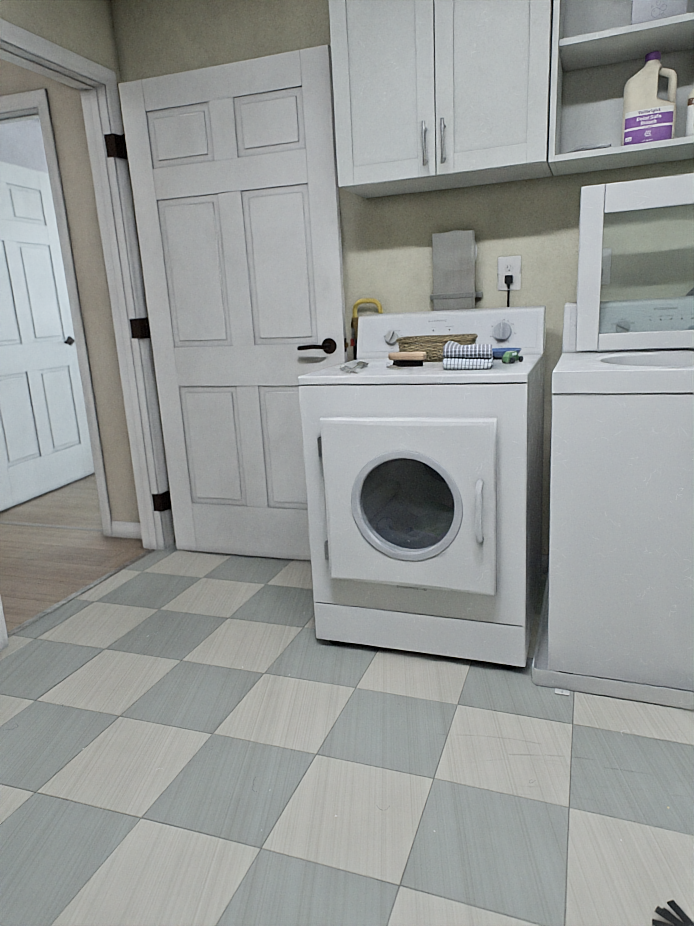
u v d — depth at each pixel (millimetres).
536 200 2411
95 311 3179
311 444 2071
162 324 2921
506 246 2481
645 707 1837
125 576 2928
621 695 1872
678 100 2196
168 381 2981
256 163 2609
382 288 2678
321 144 2508
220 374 2884
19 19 2369
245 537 3040
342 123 2278
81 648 2322
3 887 1384
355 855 1401
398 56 2177
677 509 1749
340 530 2055
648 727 1755
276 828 1483
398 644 2132
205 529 3105
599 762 1635
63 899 1346
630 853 1378
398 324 2478
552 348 2509
